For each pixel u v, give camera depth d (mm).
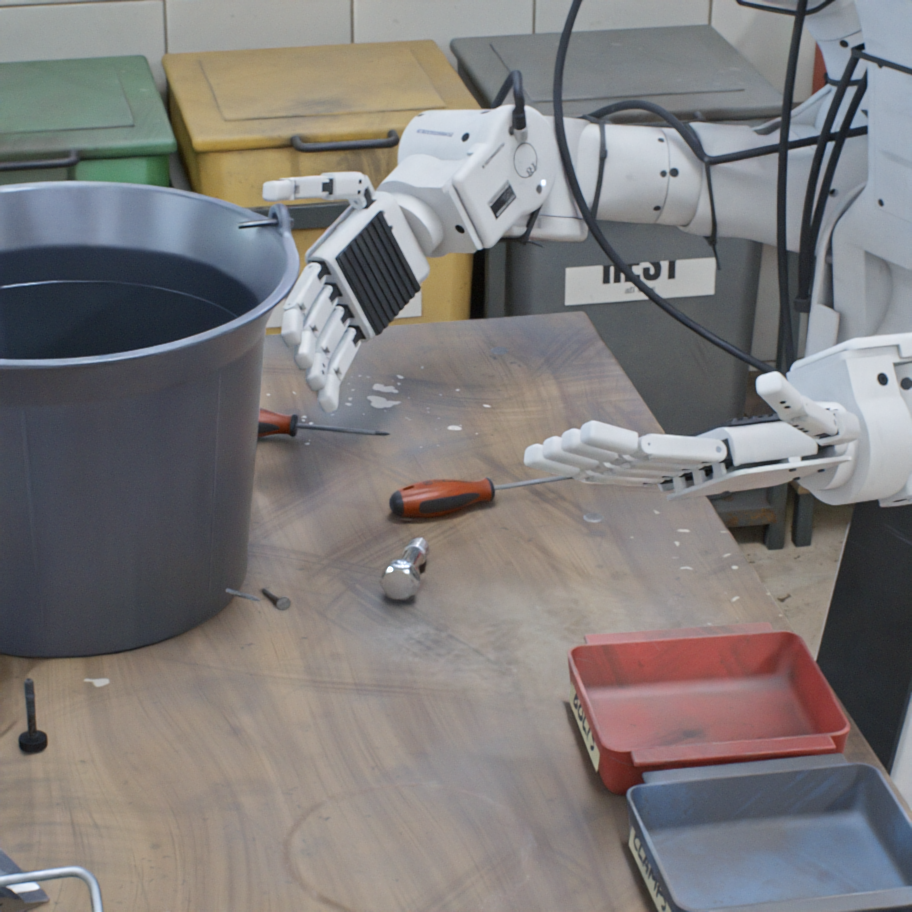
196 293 1830
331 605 1775
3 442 1621
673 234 3435
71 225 1844
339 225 1932
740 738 1623
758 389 1375
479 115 1978
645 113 3339
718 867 1500
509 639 1736
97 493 1646
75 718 1644
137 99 3357
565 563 1830
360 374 2110
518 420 2036
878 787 1526
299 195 1861
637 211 2069
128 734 1628
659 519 1891
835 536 3703
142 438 1639
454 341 2171
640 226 3420
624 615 1766
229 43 3594
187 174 3406
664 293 3470
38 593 1679
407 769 1596
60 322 1865
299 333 1845
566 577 1812
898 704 2030
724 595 1792
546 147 1992
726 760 1563
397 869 1503
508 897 1479
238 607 1771
